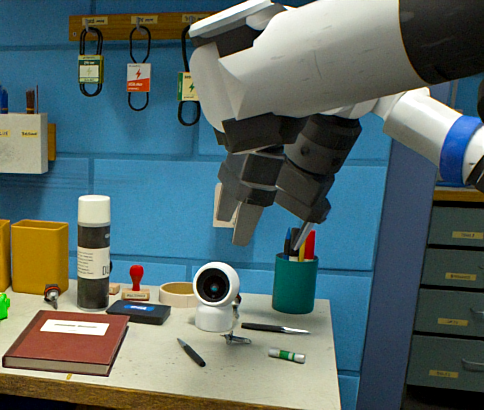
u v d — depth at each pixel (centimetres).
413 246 133.9
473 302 270.6
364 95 59.8
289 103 63.6
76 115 144.5
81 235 131.2
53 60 142.7
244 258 143.1
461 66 53.9
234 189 98.1
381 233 134.9
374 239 134.8
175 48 135.3
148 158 143.0
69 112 144.8
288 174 113.6
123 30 135.0
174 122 139.3
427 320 277.4
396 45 54.7
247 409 99.2
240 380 105.7
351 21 56.7
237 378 106.4
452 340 276.8
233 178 99.1
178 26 131.9
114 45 138.5
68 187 149.6
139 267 138.7
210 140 138.2
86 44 140.0
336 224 136.0
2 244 143.7
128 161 144.3
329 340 120.1
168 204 144.3
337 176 133.4
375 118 128.8
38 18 141.1
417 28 53.2
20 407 139.5
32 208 153.3
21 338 116.6
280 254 135.2
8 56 145.1
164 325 127.7
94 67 134.7
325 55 58.7
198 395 101.2
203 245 144.7
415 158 129.5
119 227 148.7
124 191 146.3
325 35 58.4
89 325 121.9
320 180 111.5
